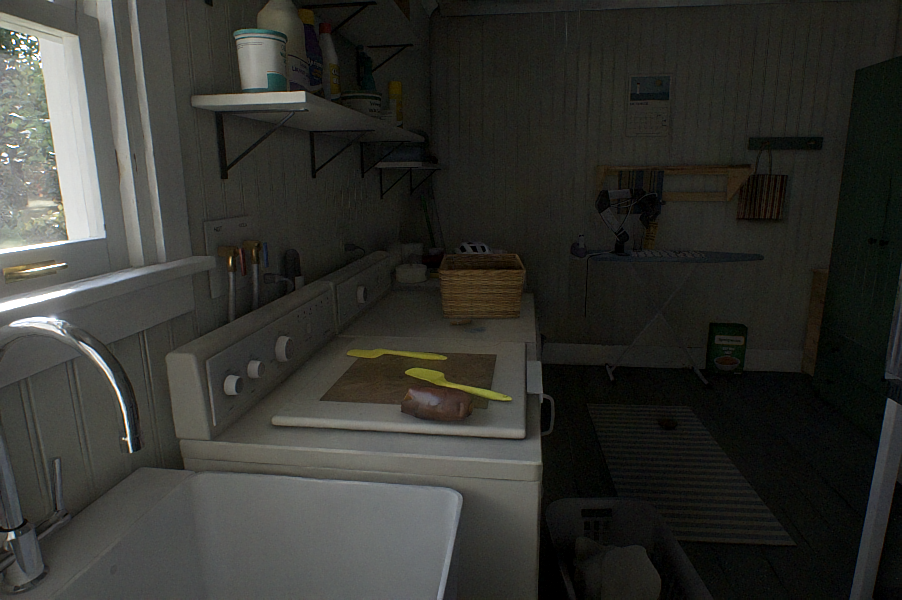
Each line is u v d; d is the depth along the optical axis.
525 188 3.874
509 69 3.715
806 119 3.534
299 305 1.403
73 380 0.833
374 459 0.955
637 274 3.899
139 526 0.814
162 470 0.963
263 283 1.428
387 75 2.652
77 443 0.842
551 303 4.029
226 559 0.979
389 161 2.503
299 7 1.623
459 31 3.705
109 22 0.898
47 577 0.697
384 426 1.014
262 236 1.431
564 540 1.902
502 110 3.780
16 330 0.598
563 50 3.643
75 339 0.591
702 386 3.637
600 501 1.905
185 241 1.077
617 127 3.703
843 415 3.160
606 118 3.700
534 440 0.992
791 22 3.424
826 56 3.439
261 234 1.425
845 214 3.108
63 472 0.816
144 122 0.966
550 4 3.572
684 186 3.727
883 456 1.423
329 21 1.809
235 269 1.221
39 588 0.680
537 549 0.953
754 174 3.605
